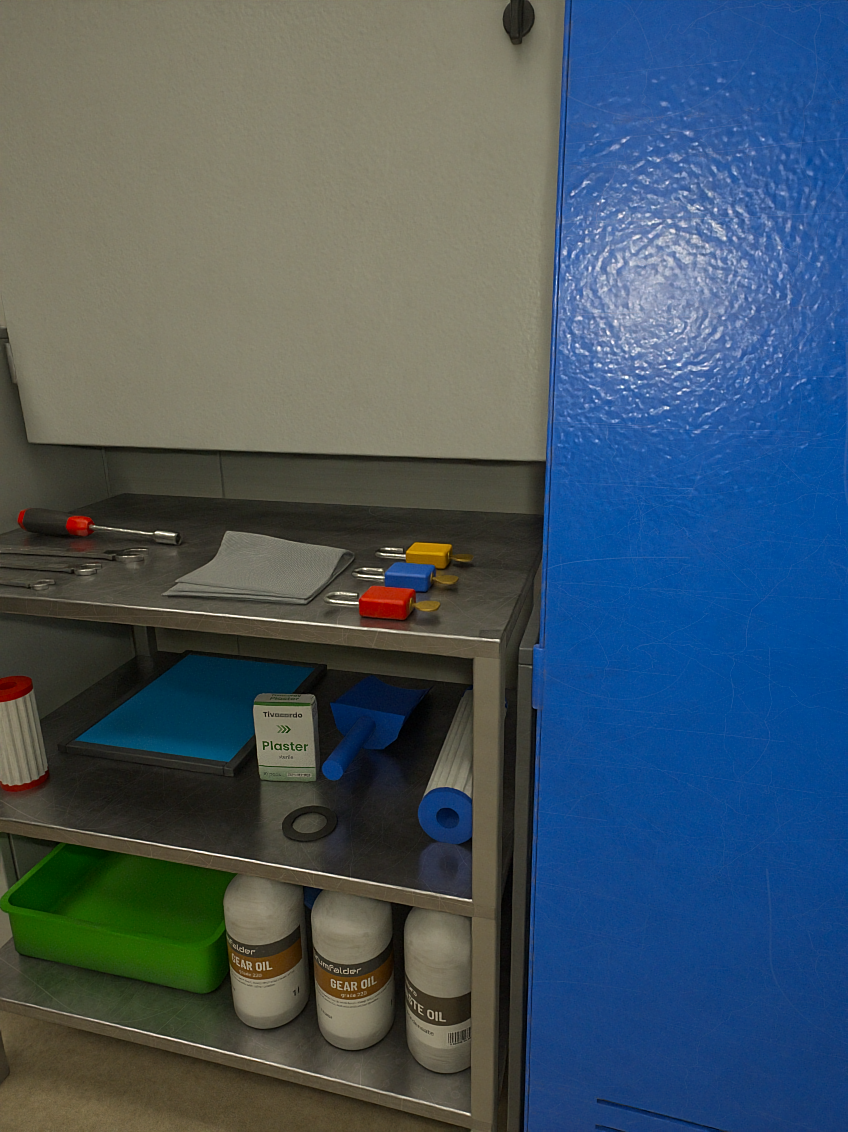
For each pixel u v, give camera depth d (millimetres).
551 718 572
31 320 959
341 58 775
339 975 838
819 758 528
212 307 891
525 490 1094
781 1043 605
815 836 546
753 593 505
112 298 921
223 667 1188
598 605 535
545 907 625
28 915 972
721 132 433
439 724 1030
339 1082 839
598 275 471
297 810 850
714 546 502
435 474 1122
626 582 525
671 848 579
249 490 1211
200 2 795
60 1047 1064
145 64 828
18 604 752
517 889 633
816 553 487
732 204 442
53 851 1086
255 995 882
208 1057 883
